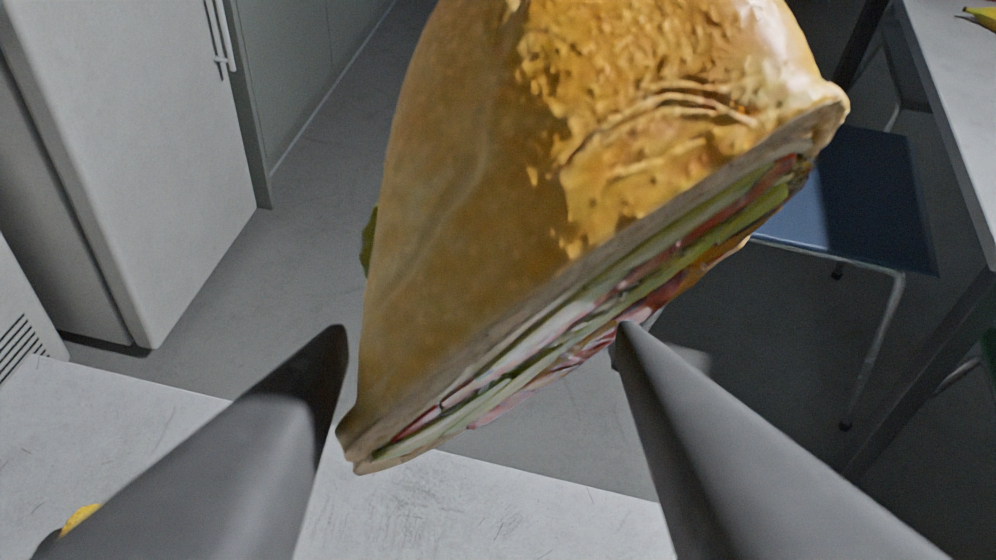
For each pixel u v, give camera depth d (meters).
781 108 0.134
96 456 0.508
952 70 1.190
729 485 0.109
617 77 0.133
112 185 1.297
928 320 1.829
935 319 1.833
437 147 0.139
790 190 0.178
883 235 1.348
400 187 0.143
